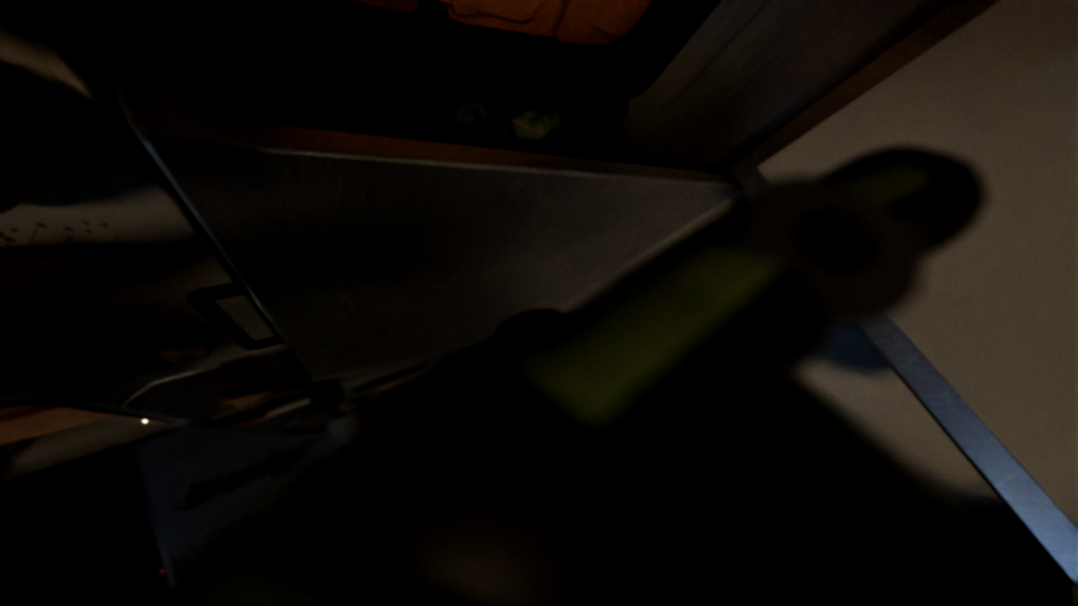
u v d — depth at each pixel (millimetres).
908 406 349
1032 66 170
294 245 206
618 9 256
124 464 4700
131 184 213
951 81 193
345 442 2421
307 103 229
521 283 404
